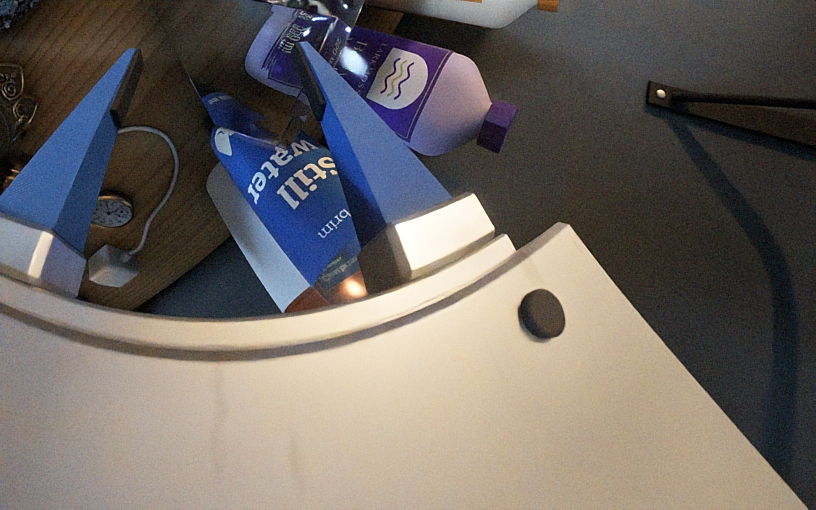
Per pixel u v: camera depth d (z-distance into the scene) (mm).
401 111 141
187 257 249
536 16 187
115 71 86
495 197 127
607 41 99
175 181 225
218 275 244
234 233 180
